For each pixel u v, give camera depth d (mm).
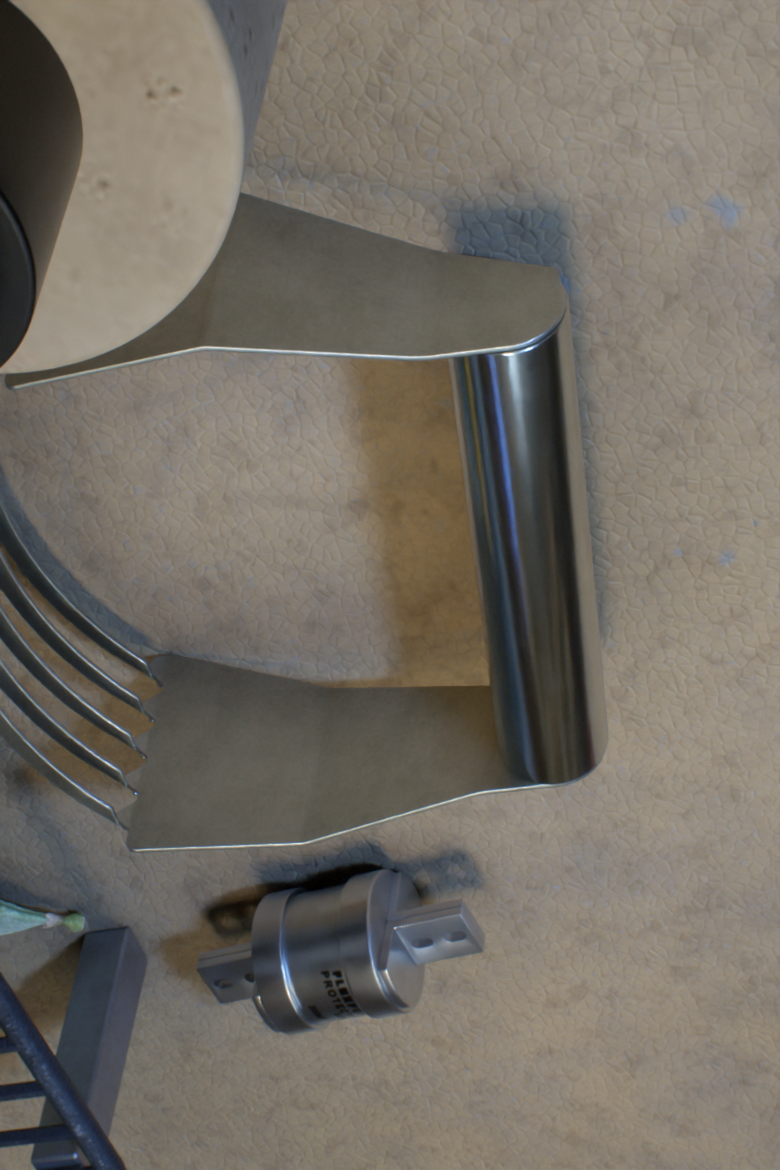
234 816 557
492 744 552
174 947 653
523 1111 675
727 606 555
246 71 323
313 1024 618
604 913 622
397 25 476
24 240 304
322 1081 679
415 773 554
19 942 661
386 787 554
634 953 630
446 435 536
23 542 561
